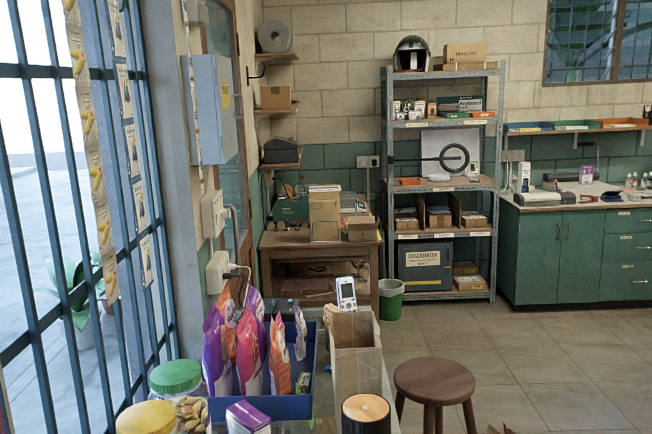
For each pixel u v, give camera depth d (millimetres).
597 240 3662
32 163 13984
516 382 2969
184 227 1529
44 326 873
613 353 3237
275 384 1144
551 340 3417
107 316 4051
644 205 3586
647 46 5526
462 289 3977
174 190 1503
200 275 1578
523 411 2716
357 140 4093
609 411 2695
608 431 2549
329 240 2941
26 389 3113
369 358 1003
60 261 908
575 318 3705
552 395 2840
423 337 3516
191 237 1537
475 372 3081
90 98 686
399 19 3882
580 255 3687
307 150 4110
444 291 3995
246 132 2709
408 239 4008
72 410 2887
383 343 3457
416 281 3960
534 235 3650
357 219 3035
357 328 1166
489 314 3814
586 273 3720
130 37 1308
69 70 998
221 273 1668
